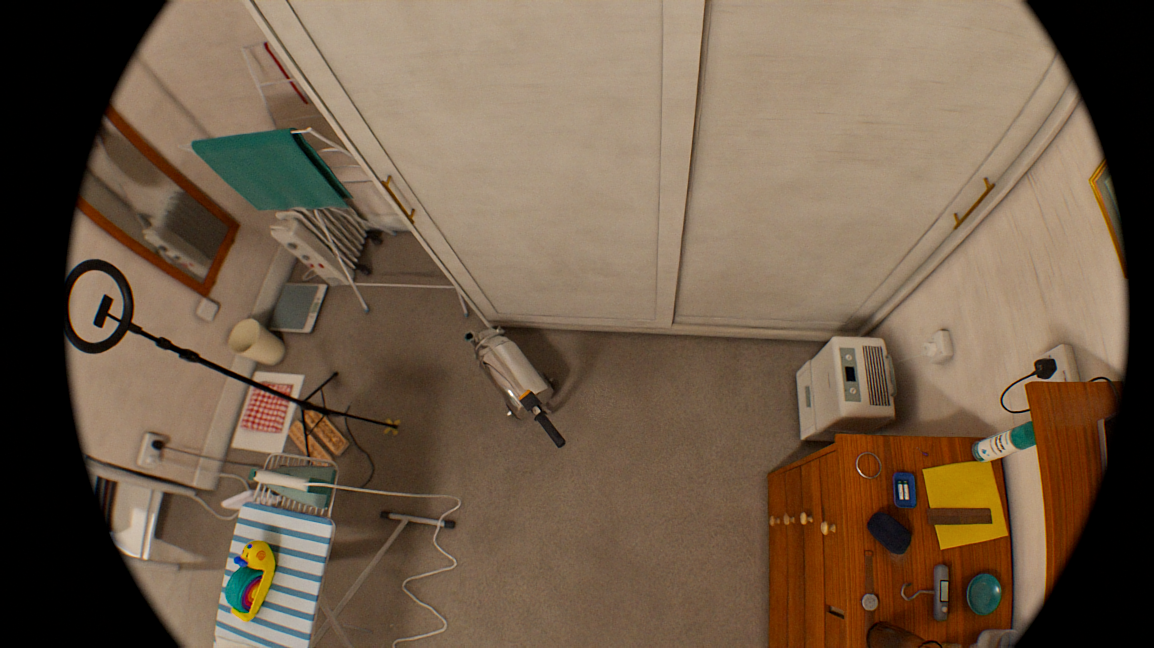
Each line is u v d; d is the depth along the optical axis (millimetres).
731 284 1789
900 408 1665
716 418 2038
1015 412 961
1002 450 976
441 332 2368
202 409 2084
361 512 2021
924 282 1538
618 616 1750
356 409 2237
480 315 2199
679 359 2171
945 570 955
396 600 1848
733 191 1304
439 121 1127
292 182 1442
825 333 2065
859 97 967
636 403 2105
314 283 2595
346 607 1849
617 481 1971
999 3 700
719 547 1818
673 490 1931
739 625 1688
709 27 869
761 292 1824
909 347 1626
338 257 2202
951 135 1016
